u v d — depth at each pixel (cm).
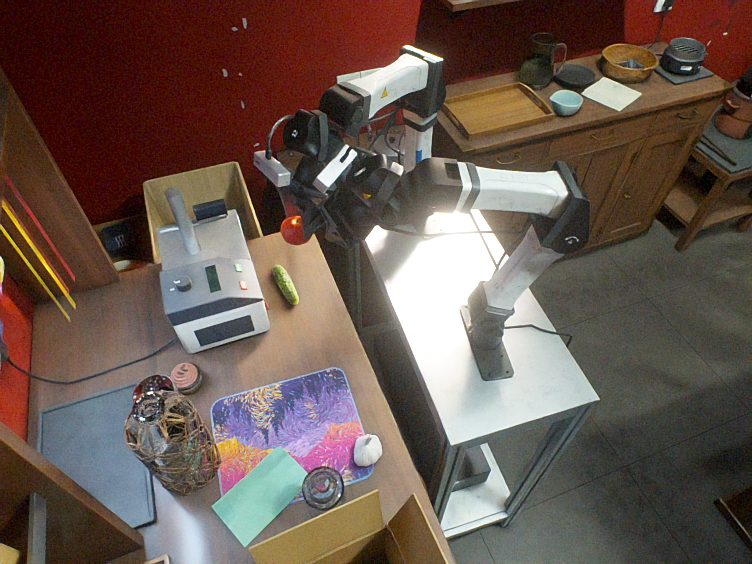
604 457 193.0
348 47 174.9
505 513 167.1
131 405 107.6
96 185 177.9
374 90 96.7
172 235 122.6
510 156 184.8
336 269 187.1
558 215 84.3
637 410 205.1
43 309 124.4
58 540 77.3
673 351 222.7
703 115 208.2
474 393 108.9
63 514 72.3
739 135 235.4
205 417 106.8
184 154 181.4
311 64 174.5
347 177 80.4
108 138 167.7
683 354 221.7
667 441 197.0
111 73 154.0
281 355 116.4
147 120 168.0
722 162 226.2
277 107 181.3
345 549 78.6
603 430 199.7
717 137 238.0
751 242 264.6
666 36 223.2
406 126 119.8
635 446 195.7
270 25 160.5
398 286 127.5
